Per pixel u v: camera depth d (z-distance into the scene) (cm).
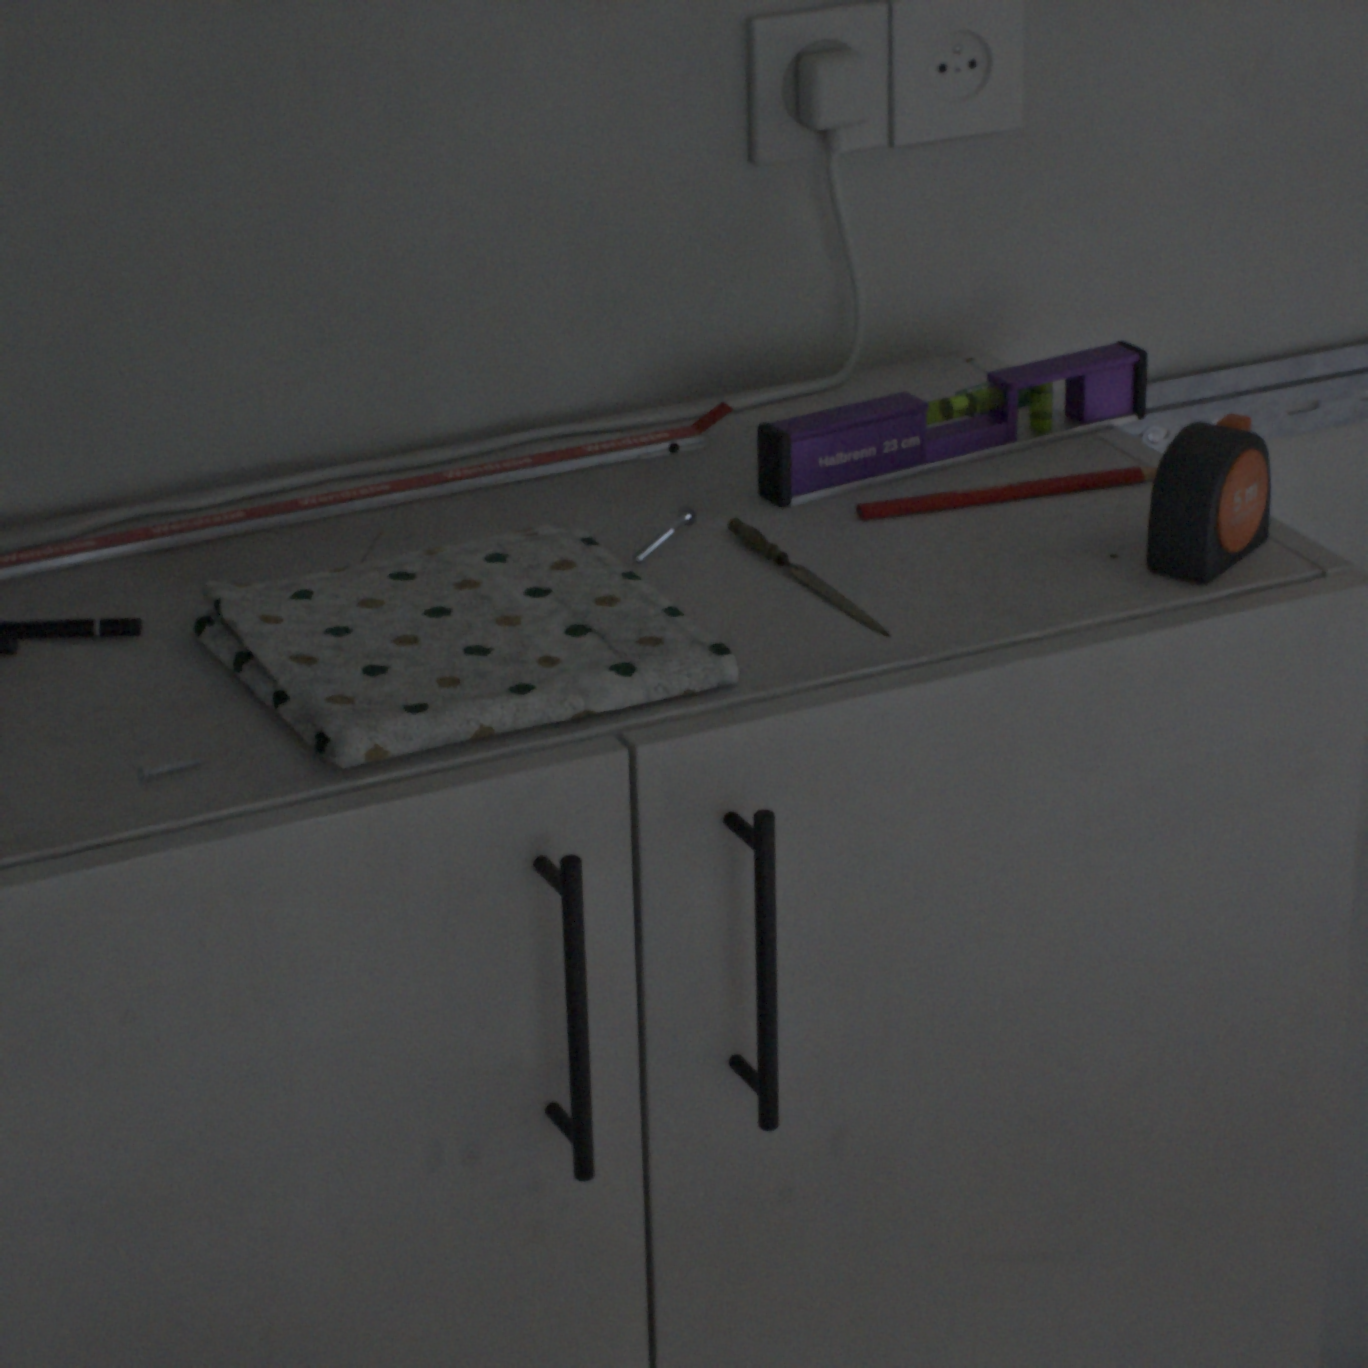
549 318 189.5
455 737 152.9
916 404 181.4
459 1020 155.6
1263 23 202.9
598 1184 162.7
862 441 180.5
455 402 188.9
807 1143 167.5
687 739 155.3
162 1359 155.5
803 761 158.6
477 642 160.0
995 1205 174.6
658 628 161.4
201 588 170.8
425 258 184.8
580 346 191.0
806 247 195.0
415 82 180.6
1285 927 176.1
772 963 157.2
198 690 159.9
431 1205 158.9
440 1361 162.6
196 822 148.2
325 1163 155.4
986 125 195.8
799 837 160.2
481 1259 161.4
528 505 180.1
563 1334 165.3
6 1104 146.8
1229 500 168.3
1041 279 202.9
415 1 178.8
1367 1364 252.5
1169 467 168.6
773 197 192.8
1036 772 164.9
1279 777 172.0
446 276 185.7
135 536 174.9
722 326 194.5
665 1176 164.3
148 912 146.4
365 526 177.8
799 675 160.4
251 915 148.7
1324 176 209.2
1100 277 204.7
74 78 172.2
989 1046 170.3
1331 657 170.5
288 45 176.6
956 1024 168.8
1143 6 198.7
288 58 176.9
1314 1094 181.7
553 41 183.2
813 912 162.2
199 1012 149.4
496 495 181.4
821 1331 172.6
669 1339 168.4
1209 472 167.5
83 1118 148.8
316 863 149.2
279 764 152.6
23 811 148.8
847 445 180.0
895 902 164.2
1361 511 220.7
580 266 189.1
